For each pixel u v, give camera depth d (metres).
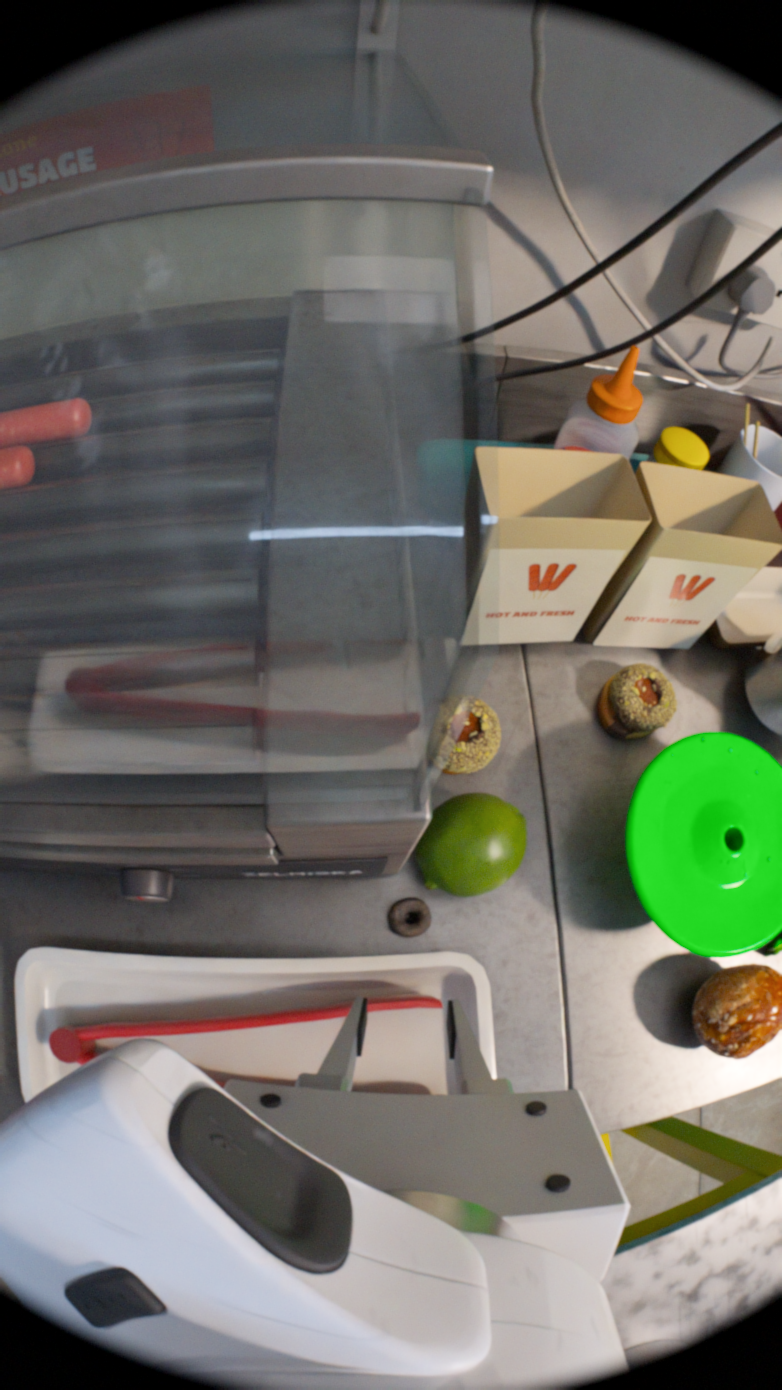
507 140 0.297
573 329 0.461
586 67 0.232
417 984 0.376
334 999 0.369
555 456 0.361
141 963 0.348
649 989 0.381
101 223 0.097
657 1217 0.399
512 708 0.457
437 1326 0.050
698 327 0.445
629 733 0.442
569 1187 0.111
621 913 0.402
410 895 0.400
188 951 0.374
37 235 0.095
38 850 0.272
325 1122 0.143
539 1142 0.132
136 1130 0.059
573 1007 0.375
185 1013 0.356
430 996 0.352
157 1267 0.052
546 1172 0.119
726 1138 0.520
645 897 0.338
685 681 0.477
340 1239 0.061
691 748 0.380
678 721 0.462
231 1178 0.062
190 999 0.360
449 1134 0.138
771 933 0.333
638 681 0.442
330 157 0.093
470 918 0.396
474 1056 0.196
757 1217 0.358
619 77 0.235
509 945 0.390
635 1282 0.337
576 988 0.380
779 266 0.338
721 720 0.466
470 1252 0.068
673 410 0.510
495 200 0.346
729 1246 0.346
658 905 0.338
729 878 0.348
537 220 0.361
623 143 0.288
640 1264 0.345
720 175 0.191
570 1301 0.062
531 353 0.464
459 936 0.391
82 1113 0.061
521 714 0.455
